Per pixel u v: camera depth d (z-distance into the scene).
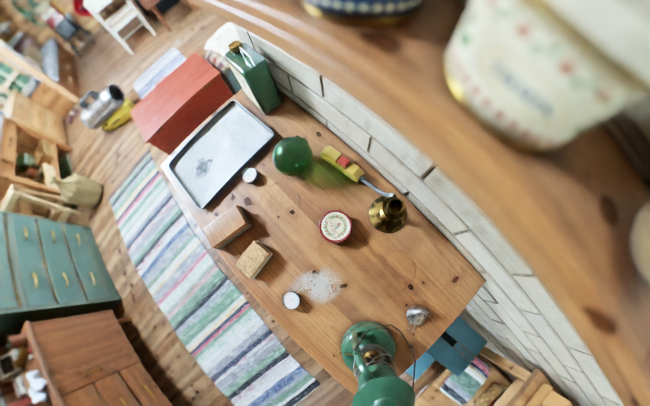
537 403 0.430
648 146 0.070
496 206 0.086
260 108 0.515
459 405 0.887
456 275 0.447
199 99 1.102
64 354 0.598
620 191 0.081
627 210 0.078
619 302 0.069
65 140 1.554
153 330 1.191
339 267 0.461
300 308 0.448
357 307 0.444
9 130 0.811
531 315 0.362
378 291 0.449
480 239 0.366
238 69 0.393
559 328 0.293
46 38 1.501
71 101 1.629
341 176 0.498
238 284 1.241
